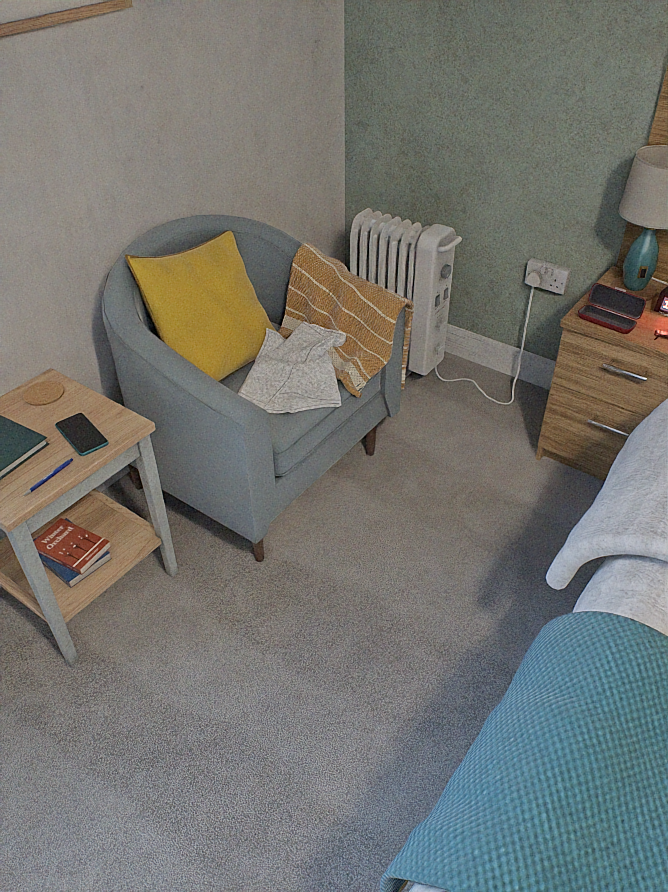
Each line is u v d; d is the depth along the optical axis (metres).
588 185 2.321
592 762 1.013
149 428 1.787
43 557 1.955
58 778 1.703
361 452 2.548
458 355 2.984
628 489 1.433
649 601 1.255
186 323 2.000
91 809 1.649
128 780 1.697
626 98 2.123
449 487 2.413
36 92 1.738
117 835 1.607
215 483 1.964
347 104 2.686
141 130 2.018
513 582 2.116
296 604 2.066
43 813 1.644
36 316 1.974
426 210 2.726
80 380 2.183
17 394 1.886
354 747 1.751
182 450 1.975
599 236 2.387
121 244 2.113
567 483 2.421
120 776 1.705
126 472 2.478
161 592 2.103
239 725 1.796
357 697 1.849
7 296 1.881
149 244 2.043
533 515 2.314
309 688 1.869
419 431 2.630
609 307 2.134
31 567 1.664
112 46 1.851
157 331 2.007
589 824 0.964
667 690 1.107
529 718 1.099
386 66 2.515
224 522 2.052
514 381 2.758
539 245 2.530
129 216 2.097
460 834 0.974
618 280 2.268
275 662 1.927
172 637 1.989
